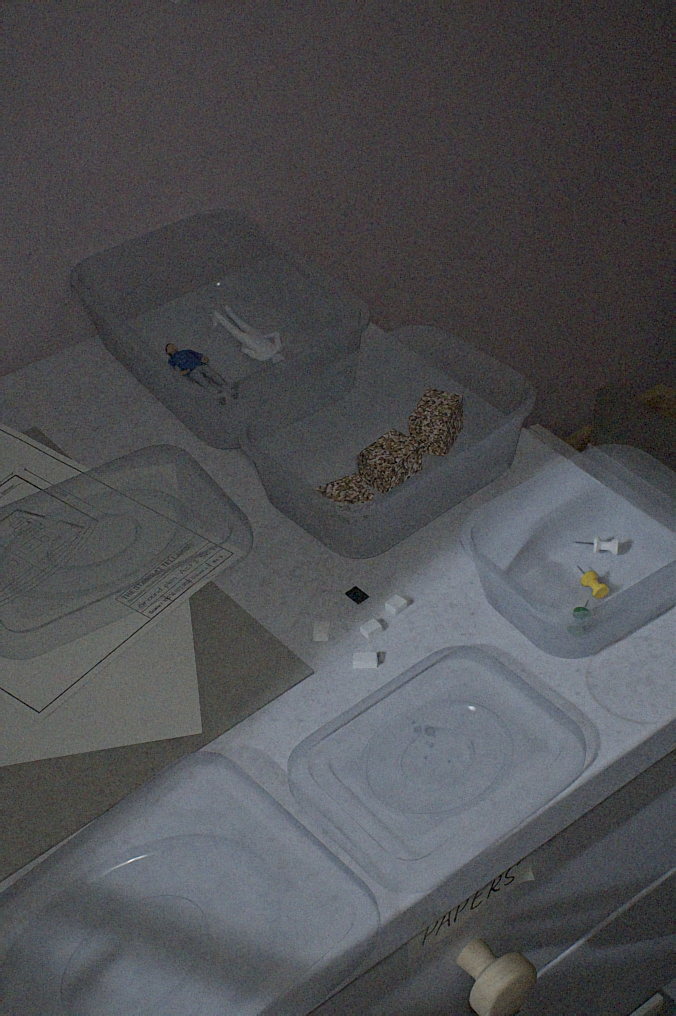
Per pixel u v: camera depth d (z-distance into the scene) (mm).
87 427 873
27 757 677
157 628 739
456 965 705
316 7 959
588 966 811
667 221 1314
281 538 787
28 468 841
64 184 911
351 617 739
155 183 953
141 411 881
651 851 781
